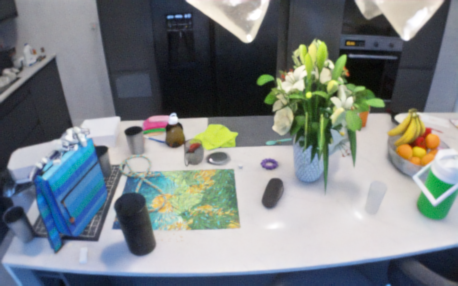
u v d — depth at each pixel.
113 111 3.424
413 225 1.070
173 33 2.381
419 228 1.055
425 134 1.394
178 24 2.237
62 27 2.874
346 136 1.038
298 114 1.188
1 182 2.060
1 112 2.138
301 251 1.009
